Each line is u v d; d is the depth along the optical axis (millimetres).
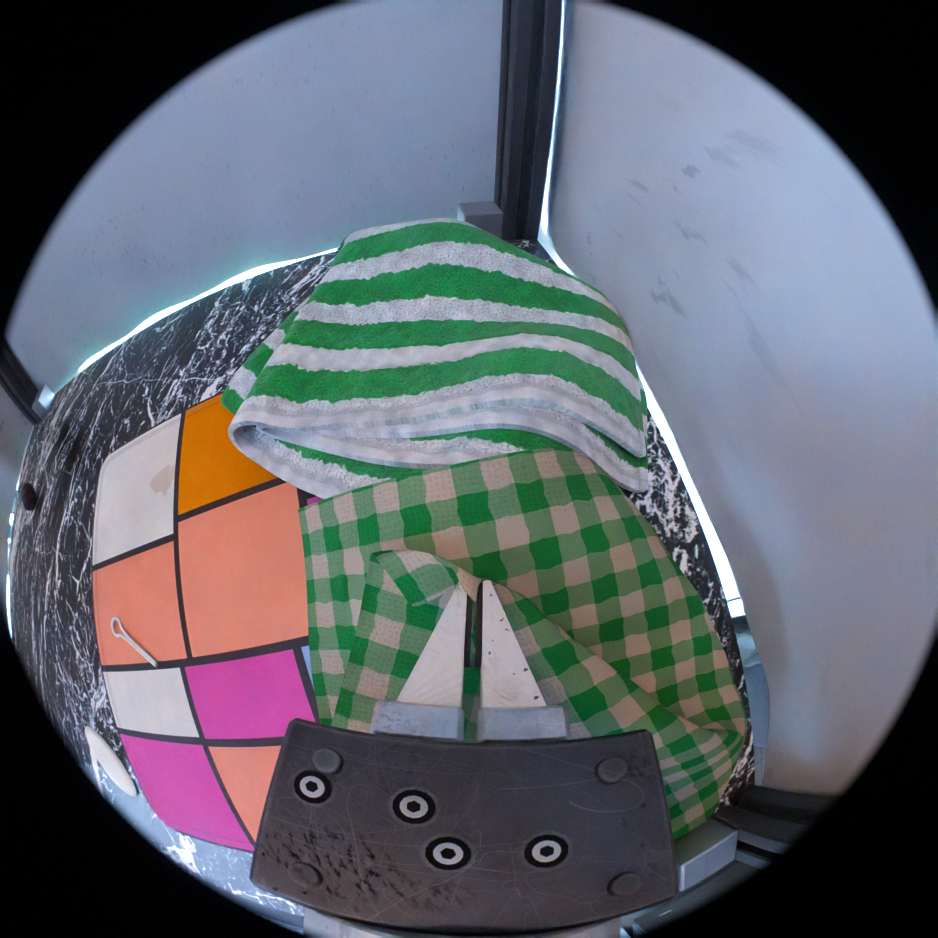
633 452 207
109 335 282
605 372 203
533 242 337
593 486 172
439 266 216
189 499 200
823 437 106
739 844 71
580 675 132
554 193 297
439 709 80
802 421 117
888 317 50
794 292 99
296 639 167
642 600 163
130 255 218
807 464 119
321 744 55
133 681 136
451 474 159
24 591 133
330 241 325
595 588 161
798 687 121
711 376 178
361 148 240
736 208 110
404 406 187
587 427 185
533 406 173
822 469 110
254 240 296
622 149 172
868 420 77
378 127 223
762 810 84
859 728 55
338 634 163
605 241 250
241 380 215
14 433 188
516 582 152
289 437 192
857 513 90
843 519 99
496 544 150
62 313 198
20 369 169
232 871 74
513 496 156
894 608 60
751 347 140
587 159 209
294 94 151
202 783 113
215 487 205
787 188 71
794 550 133
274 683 155
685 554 193
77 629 142
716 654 157
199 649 157
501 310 226
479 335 213
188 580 176
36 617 127
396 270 223
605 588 162
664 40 55
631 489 207
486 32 128
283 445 196
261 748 135
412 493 159
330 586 171
